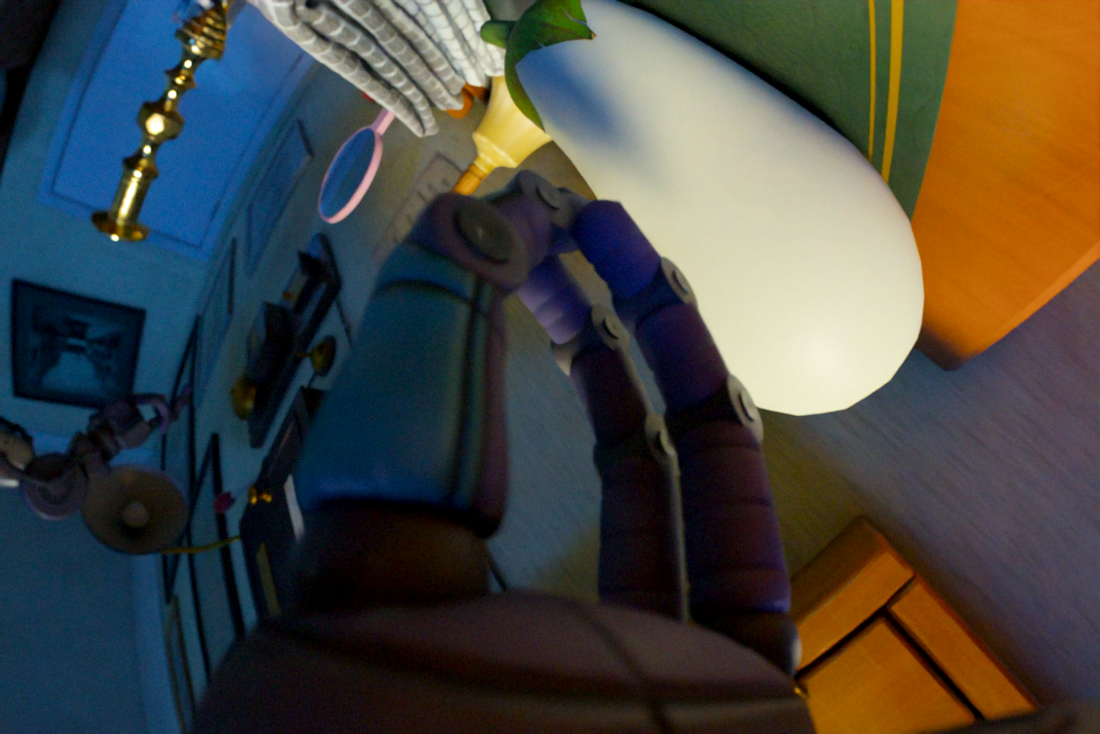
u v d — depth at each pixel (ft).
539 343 1.098
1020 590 0.412
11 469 0.566
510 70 0.357
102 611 3.723
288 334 2.047
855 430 0.645
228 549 2.279
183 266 4.929
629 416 0.219
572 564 0.894
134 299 4.639
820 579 0.463
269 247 3.100
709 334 0.202
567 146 0.377
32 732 1.838
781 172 0.254
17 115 2.293
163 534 1.515
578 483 0.937
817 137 0.259
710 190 0.277
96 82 2.807
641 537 0.178
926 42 0.165
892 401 0.618
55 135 2.750
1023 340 0.495
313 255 2.098
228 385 2.972
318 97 3.830
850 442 0.645
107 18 2.451
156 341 5.222
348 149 1.443
